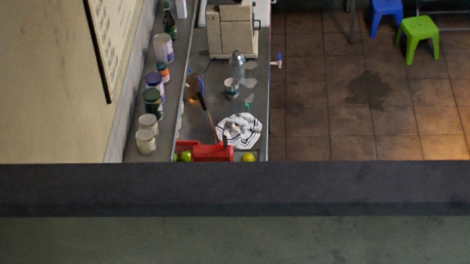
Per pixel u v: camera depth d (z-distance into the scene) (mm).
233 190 1481
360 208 1443
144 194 1488
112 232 1551
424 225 1486
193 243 1563
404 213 1447
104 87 2712
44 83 2068
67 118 2276
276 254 1574
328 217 1484
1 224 1551
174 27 3524
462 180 1462
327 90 5342
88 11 2487
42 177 1542
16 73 1858
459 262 1562
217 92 4061
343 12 6056
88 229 1548
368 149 4873
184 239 1555
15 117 1848
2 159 1762
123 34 2977
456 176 1471
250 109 3940
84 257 1615
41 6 2050
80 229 1549
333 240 1533
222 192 1479
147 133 2979
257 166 1526
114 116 2873
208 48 4214
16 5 1863
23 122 1903
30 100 1956
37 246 1596
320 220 1492
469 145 4841
